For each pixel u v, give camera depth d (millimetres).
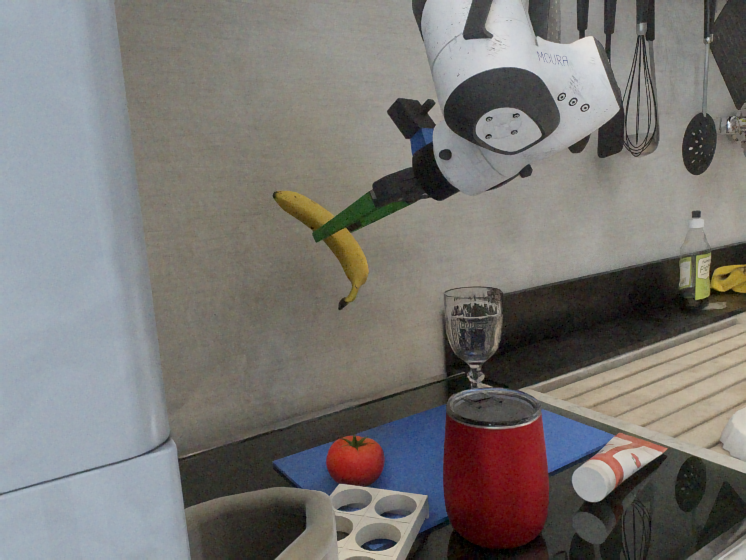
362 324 912
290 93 806
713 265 1407
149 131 714
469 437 480
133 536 105
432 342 990
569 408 823
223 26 748
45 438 96
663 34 1243
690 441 729
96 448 100
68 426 98
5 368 92
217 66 749
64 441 98
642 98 1228
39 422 95
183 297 758
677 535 529
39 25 89
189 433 782
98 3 94
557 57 506
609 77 523
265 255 813
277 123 801
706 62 1057
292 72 805
